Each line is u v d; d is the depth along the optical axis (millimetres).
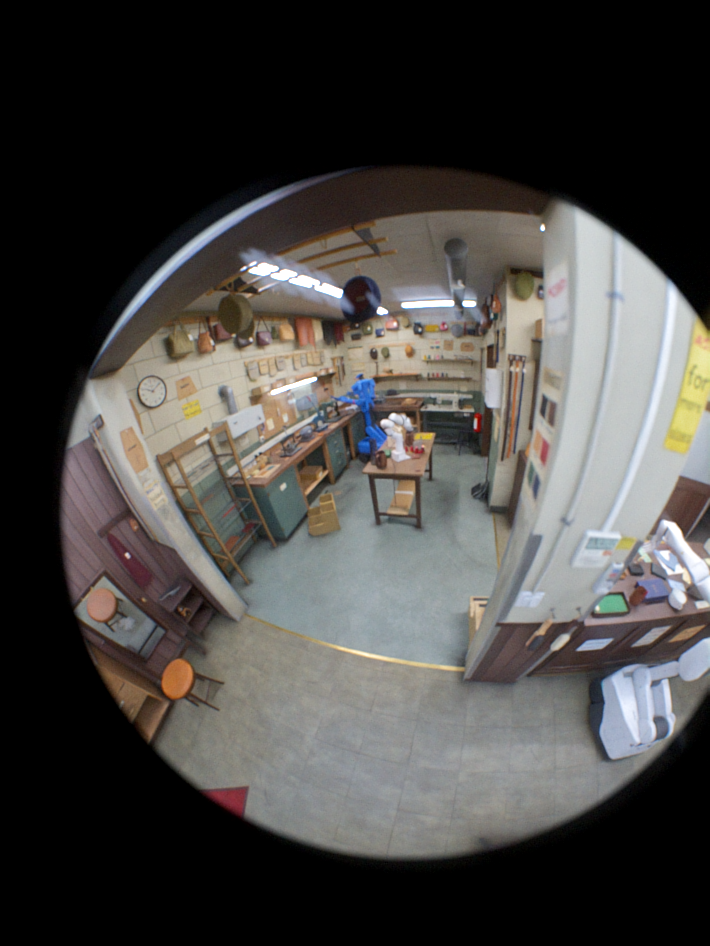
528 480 645
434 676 1537
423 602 2094
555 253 263
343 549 2685
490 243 1030
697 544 1089
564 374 366
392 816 715
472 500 3329
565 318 311
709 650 466
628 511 475
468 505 3239
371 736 1174
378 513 2908
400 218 770
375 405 4756
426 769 977
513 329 1769
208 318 1438
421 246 1161
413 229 906
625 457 402
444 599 2105
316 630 1870
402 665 1624
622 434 376
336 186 183
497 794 779
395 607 2065
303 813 672
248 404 2429
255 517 2634
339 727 1215
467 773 929
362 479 3970
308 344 3314
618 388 326
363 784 890
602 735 842
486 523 2920
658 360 256
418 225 856
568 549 590
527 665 1155
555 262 277
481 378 4407
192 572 1424
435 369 4485
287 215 237
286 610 2023
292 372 3122
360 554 2614
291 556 2609
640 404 325
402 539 2777
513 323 1732
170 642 1443
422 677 1536
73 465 642
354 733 1186
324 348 3808
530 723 1139
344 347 4443
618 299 216
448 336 3998
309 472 3486
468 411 4416
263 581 2301
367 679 1532
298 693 1398
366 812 731
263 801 679
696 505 1884
